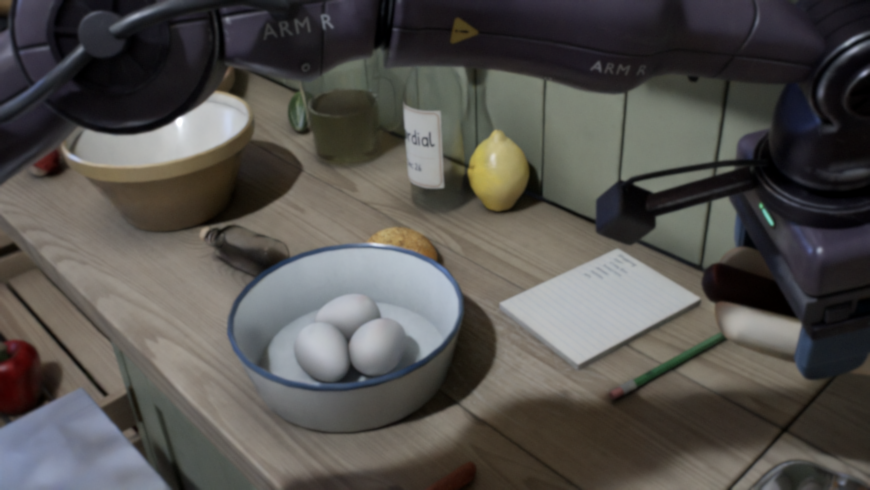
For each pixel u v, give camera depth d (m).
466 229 0.880
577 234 0.862
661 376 0.675
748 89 0.690
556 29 0.322
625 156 0.815
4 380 1.025
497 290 0.785
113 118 0.296
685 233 0.797
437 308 0.724
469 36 0.323
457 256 0.837
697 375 0.674
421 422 0.642
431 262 0.722
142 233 0.901
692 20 0.332
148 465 0.723
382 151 1.047
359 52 0.321
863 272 0.400
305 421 0.630
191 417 0.692
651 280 0.776
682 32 0.334
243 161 1.039
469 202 0.928
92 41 0.277
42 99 0.286
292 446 0.627
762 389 0.657
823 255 0.391
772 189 0.405
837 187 0.387
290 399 0.614
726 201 0.749
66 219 0.934
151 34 0.288
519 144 0.920
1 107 0.293
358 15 0.310
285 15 0.297
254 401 0.670
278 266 0.727
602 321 0.727
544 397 0.660
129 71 0.290
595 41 0.325
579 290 0.768
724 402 0.647
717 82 0.709
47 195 0.984
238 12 0.299
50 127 0.309
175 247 0.874
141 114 0.297
